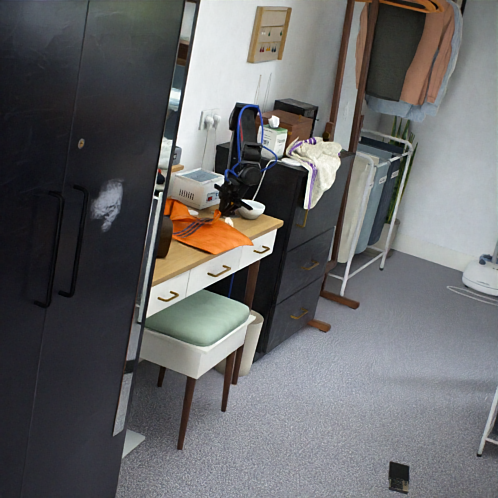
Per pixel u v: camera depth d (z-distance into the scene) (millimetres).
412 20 5247
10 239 2095
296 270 4475
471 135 6236
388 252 6478
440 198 6405
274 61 4627
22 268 2168
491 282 6021
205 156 4269
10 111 1964
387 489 3682
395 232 6336
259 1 4285
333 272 5908
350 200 5376
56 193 2165
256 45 4319
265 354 4600
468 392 4652
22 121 2009
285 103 4624
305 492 3552
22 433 2381
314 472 3695
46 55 2014
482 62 6115
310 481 3629
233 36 4161
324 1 4962
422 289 5935
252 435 3866
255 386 4273
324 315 5220
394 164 5752
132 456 3552
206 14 3888
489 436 4262
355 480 3698
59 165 2176
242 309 3803
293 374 4462
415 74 5574
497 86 6107
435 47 5486
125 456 3543
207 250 3449
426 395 4529
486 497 3769
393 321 5336
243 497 3443
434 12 5449
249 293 4090
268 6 4359
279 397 4219
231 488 3482
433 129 6331
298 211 4257
